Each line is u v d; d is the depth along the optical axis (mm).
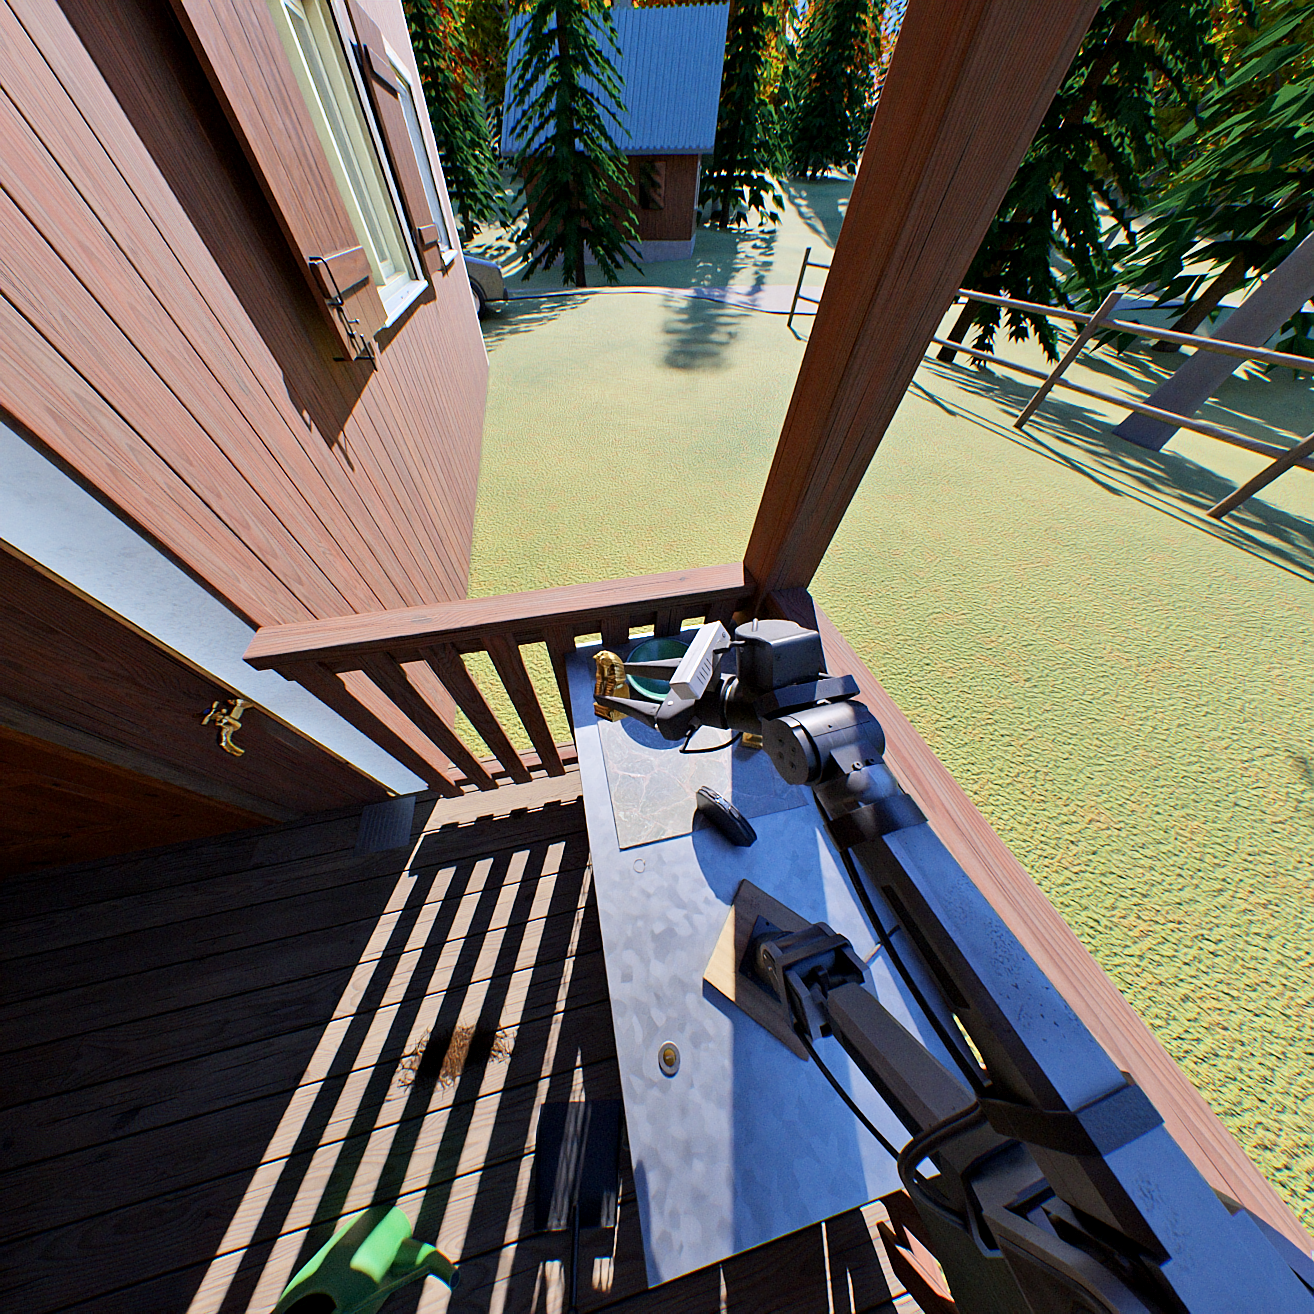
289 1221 862
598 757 718
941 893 216
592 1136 938
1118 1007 393
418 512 1709
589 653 883
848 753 267
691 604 837
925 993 503
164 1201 879
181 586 652
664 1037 477
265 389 875
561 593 811
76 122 572
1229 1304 133
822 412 551
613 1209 870
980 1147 226
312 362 1081
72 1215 867
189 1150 926
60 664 721
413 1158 918
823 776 272
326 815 1433
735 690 370
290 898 1262
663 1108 440
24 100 512
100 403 541
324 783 1289
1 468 483
